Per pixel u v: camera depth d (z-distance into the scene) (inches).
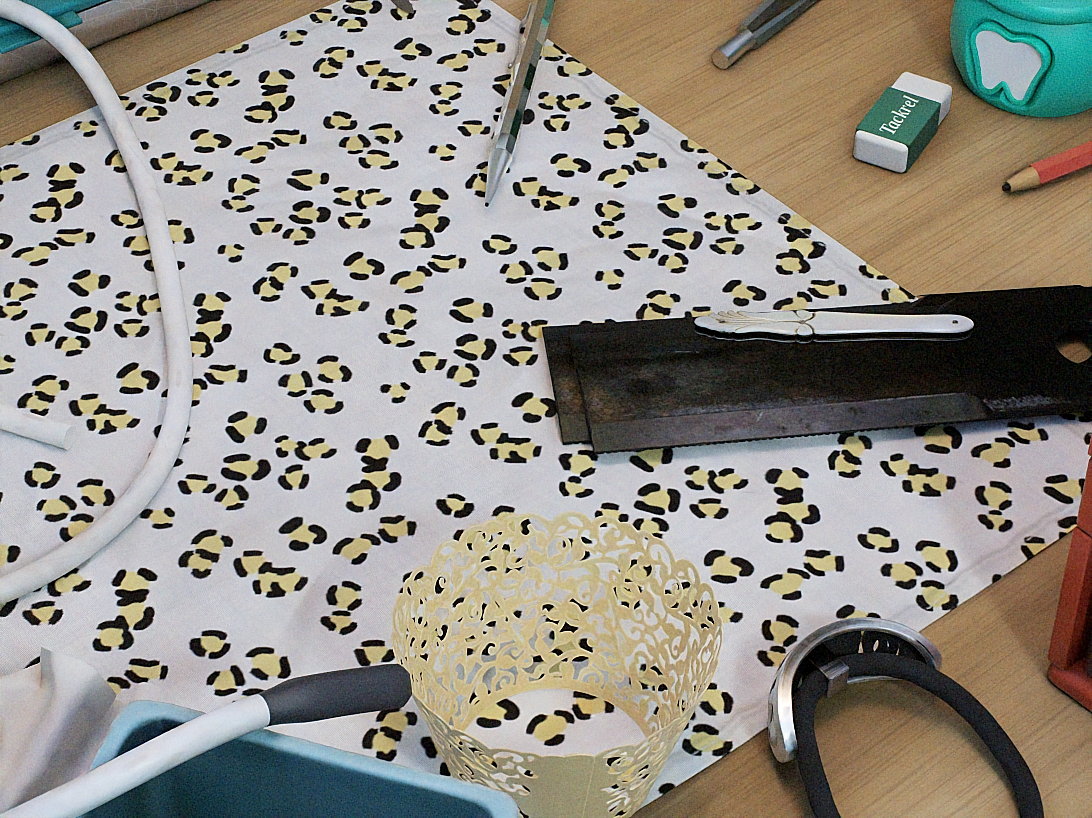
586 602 26.84
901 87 34.46
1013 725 27.16
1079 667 27.32
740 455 29.95
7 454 29.82
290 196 33.28
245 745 22.28
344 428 30.20
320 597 28.26
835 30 36.14
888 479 29.71
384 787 22.10
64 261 32.29
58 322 31.47
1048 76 34.12
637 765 24.86
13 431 29.92
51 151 33.89
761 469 29.80
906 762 26.78
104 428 30.15
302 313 31.65
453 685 26.65
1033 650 27.91
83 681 25.75
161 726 22.42
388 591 28.33
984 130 34.53
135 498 28.96
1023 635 28.07
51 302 31.73
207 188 33.37
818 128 34.52
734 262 32.45
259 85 34.98
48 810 21.35
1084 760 26.83
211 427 30.18
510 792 25.03
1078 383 30.40
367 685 22.51
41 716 25.86
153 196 32.79
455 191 33.39
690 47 35.80
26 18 34.24
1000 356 30.72
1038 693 27.48
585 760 24.25
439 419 30.33
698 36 35.99
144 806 22.88
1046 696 27.45
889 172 33.86
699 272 32.30
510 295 31.94
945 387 30.31
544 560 26.67
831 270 32.36
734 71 35.41
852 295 32.01
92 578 28.44
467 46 35.69
